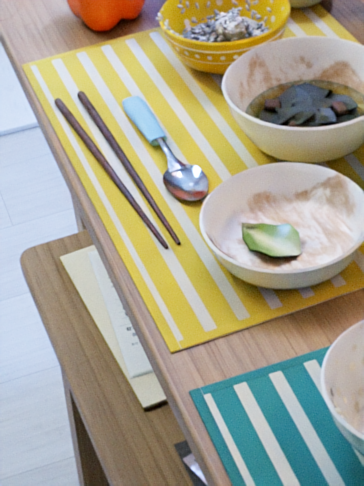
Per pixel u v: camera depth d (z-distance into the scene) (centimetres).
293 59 96.9
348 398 69.5
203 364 76.4
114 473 107.9
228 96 90.2
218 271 83.1
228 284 81.9
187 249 85.3
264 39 98.6
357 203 83.3
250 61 95.3
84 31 112.2
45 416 173.0
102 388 116.5
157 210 88.4
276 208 86.5
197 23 107.1
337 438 70.2
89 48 109.2
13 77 247.1
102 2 108.2
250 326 78.6
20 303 193.1
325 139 86.6
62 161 95.8
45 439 169.5
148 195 89.9
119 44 109.3
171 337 78.3
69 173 94.4
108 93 102.7
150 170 93.2
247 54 94.9
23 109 236.8
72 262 131.0
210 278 82.6
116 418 113.2
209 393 74.1
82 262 130.9
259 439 70.8
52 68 107.0
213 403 73.4
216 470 69.5
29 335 186.9
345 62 95.8
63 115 100.2
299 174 86.4
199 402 73.6
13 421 172.8
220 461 70.0
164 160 94.1
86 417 113.8
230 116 98.1
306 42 96.3
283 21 99.7
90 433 112.6
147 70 105.1
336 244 82.7
